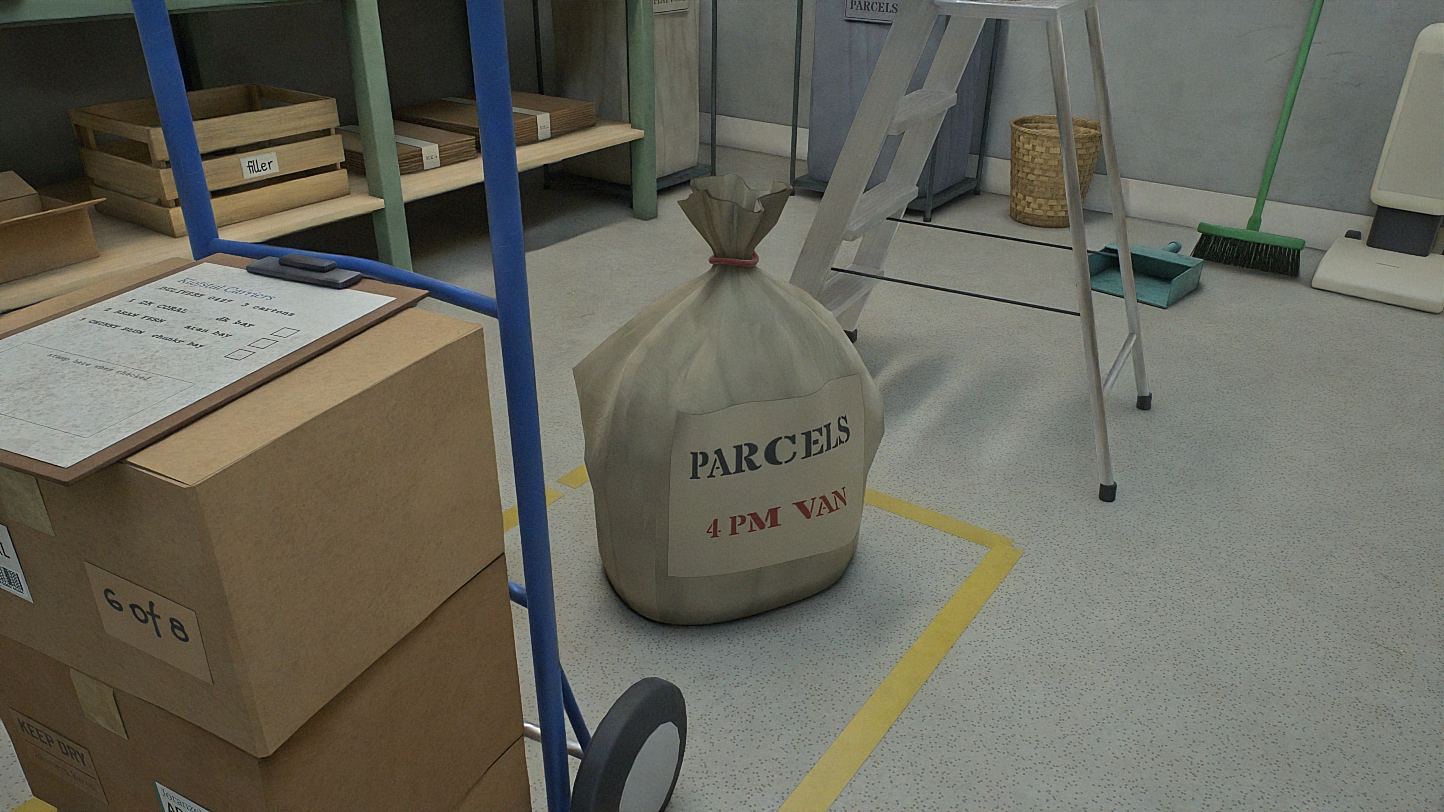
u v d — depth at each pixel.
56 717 0.790
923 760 1.219
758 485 1.346
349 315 0.761
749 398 1.311
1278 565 1.587
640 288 2.636
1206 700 1.318
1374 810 1.163
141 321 0.746
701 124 4.127
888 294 2.626
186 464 0.581
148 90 2.559
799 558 1.415
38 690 0.783
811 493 1.389
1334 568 1.583
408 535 0.740
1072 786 1.187
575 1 3.155
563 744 0.996
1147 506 1.735
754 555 1.383
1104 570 1.568
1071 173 1.600
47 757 0.830
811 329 1.363
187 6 1.851
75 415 0.617
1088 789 1.184
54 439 0.591
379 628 0.734
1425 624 1.464
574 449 1.878
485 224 3.109
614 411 1.295
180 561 0.597
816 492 1.393
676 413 1.290
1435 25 2.515
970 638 1.420
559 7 3.200
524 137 2.847
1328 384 2.182
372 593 0.717
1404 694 1.334
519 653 1.377
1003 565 1.574
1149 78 3.120
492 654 0.880
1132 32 3.101
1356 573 1.572
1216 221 3.152
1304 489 1.793
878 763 1.214
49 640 0.726
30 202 1.964
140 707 0.714
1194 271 2.642
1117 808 1.160
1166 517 1.705
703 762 1.211
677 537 1.348
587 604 1.474
